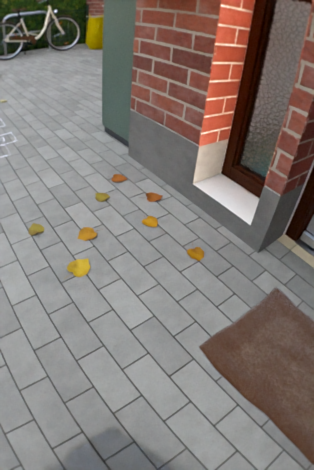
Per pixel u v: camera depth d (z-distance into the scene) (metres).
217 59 1.062
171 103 1.341
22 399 0.738
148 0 1.151
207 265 1.197
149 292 1.077
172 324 0.985
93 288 1.068
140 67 1.403
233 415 0.760
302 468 0.628
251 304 1.067
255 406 0.774
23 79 3.216
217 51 1.036
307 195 1.204
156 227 1.342
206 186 1.446
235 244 1.301
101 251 1.207
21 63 4.044
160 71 1.304
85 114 2.309
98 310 1.001
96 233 1.274
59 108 2.404
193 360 0.891
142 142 1.646
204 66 1.098
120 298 1.047
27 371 0.806
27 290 1.029
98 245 1.230
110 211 1.399
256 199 1.404
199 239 1.307
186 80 1.207
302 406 0.770
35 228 1.269
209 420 0.748
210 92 1.152
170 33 1.152
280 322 1.005
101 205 1.428
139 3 1.201
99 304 1.020
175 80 1.256
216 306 1.052
